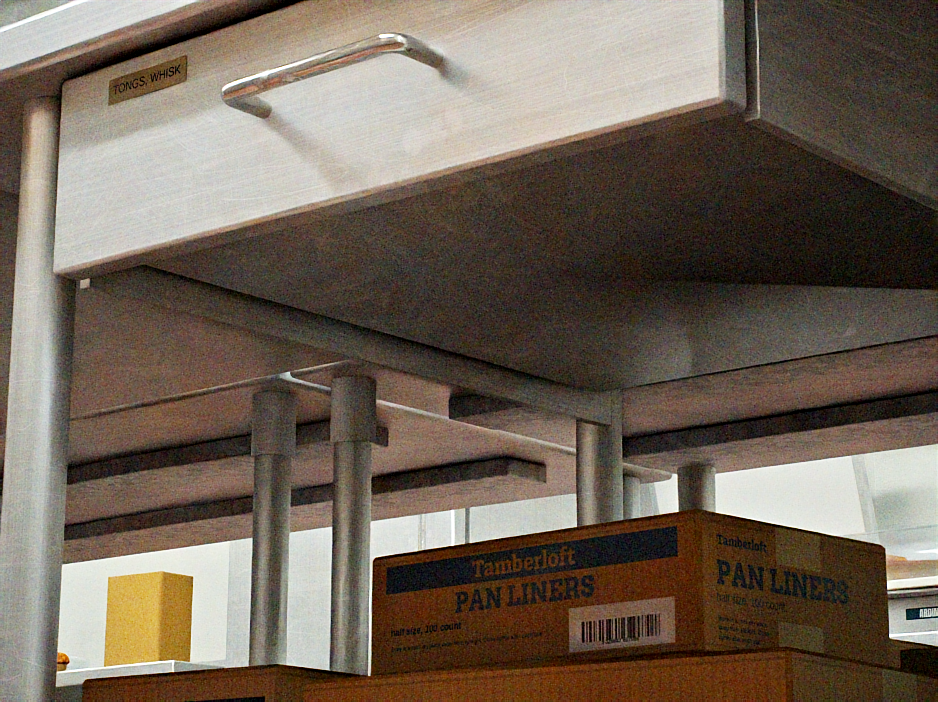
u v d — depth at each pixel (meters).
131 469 2.869
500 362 1.830
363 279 1.589
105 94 1.519
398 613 1.583
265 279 1.591
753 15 1.217
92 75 1.532
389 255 1.530
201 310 1.614
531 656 1.486
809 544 1.482
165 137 1.471
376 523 5.226
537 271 1.567
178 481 2.918
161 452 2.839
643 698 1.392
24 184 1.587
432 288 1.612
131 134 1.494
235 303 1.641
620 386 1.912
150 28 1.473
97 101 1.523
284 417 2.508
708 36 1.198
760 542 1.446
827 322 1.699
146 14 1.472
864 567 1.520
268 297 1.638
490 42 1.300
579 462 2.040
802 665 1.348
